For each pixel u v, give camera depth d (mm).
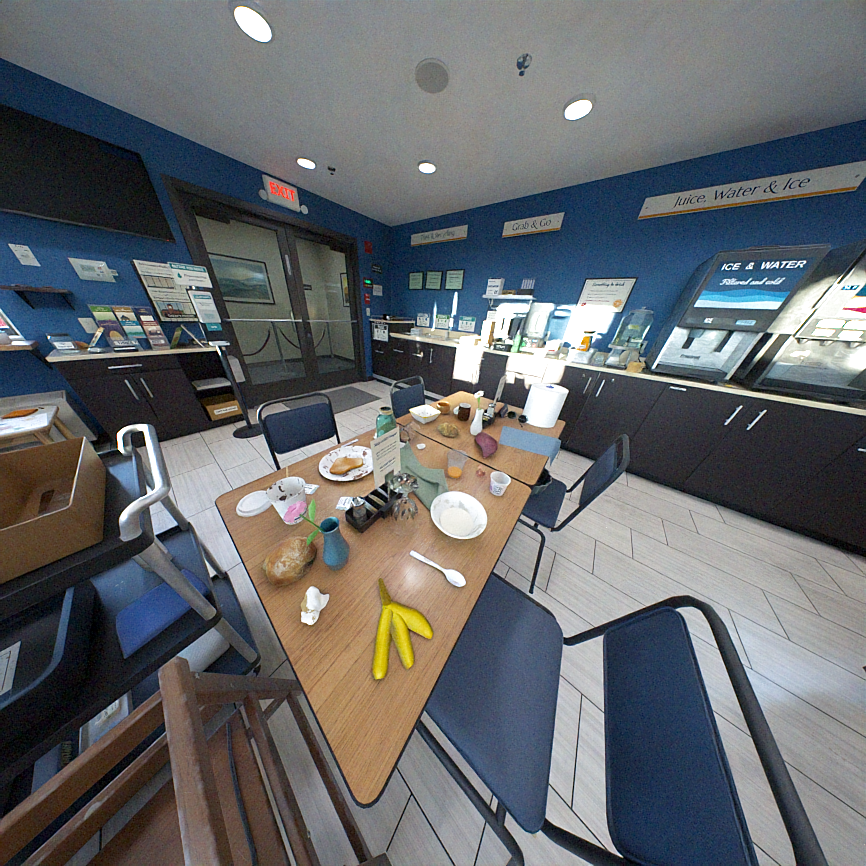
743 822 244
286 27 1031
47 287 1502
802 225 1484
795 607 1160
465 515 651
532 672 575
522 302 2678
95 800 327
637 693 401
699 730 307
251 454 2018
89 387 1660
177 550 748
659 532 1529
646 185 1822
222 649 776
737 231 1639
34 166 1388
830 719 826
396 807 630
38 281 1558
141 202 1709
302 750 701
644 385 1776
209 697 395
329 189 2462
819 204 1428
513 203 2407
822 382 1393
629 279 2057
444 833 603
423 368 3288
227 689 435
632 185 1867
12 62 1284
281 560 459
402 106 1392
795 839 210
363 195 2542
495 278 2632
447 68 1152
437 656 386
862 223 1368
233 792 391
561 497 1155
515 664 585
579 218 2130
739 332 1557
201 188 1947
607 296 2189
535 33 990
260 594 451
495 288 2671
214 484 1669
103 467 572
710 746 292
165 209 1851
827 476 1388
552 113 1369
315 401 3178
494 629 647
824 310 1220
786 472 1482
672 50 1017
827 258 1327
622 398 1891
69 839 308
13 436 1286
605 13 910
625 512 1673
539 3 895
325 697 338
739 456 1589
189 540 781
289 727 738
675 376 1745
